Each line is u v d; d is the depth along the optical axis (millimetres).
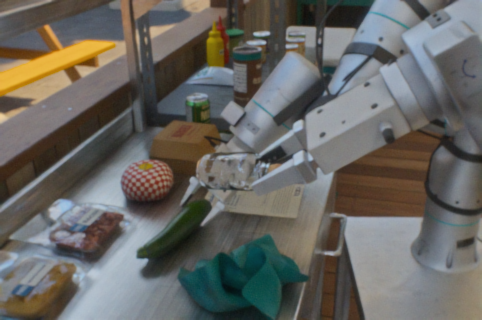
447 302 1148
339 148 472
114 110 1549
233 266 839
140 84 1480
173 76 1947
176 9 7910
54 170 1175
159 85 1836
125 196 1181
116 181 1266
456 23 417
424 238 1268
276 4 3514
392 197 2928
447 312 1120
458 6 438
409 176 3143
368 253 1311
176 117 1610
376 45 849
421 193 2961
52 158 1277
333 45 2829
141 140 1481
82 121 1353
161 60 1784
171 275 945
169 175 1196
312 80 971
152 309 867
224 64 2083
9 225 1048
